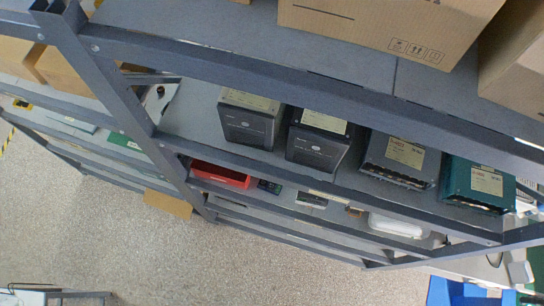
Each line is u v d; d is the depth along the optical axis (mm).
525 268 1267
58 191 2418
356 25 452
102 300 1985
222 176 1253
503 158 440
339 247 1677
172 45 496
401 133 485
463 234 826
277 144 919
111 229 2306
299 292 2140
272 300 2121
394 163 793
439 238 1437
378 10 413
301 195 1225
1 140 2602
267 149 897
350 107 470
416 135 475
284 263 2217
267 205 1312
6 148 2570
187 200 1783
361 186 870
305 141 748
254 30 503
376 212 889
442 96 456
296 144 779
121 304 2100
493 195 756
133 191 2293
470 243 973
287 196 1323
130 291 2137
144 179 1827
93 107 974
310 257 2230
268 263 2218
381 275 2170
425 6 379
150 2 534
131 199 2395
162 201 2043
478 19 363
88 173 2324
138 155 1397
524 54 351
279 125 912
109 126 969
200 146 921
